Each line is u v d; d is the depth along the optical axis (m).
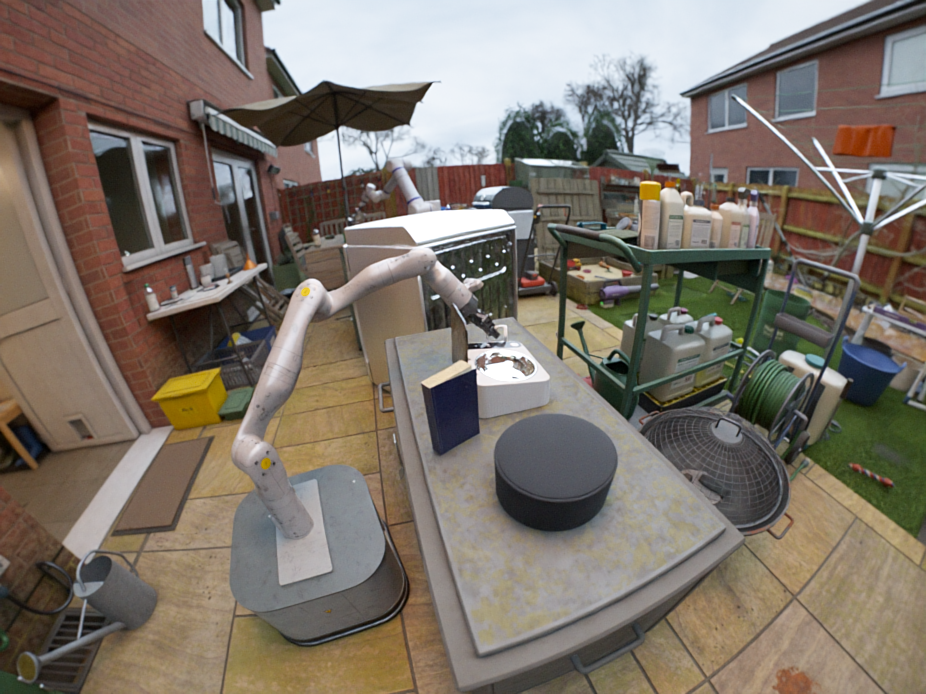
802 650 0.460
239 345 2.286
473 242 1.528
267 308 2.881
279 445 1.516
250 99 3.279
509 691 0.497
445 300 0.917
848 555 0.626
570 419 0.606
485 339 1.188
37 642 0.402
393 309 1.510
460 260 1.497
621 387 1.096
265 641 0.662
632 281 3.079
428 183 5.447
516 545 0.479
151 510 1.023
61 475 1.116
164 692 0.449
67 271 1.014
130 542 0.866
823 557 0.661
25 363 1.029
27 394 1.088
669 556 0.410
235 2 2.454
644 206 0.837
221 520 1.060
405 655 0.675
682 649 0.587
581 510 0.468
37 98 0.620
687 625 0.643
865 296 2.623
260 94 3.647
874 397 1.180
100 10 0.760
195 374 1.705
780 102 4.377
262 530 0.754
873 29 1.930
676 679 0.521
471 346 0.934
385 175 5.034
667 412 1.048
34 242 0.851
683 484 0.534
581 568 0.425
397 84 2.343
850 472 0.917
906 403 1.134
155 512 1.018
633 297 3.170
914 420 1.012
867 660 0.356
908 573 0.474
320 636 0.669
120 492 1.097
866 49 2.205
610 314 2.826
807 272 3.824
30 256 0.874
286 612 0.574
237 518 0.780
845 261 3.119
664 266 3.750
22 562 0.471
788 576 0.660
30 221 0.805
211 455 1.419
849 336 2.032
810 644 0.463
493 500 0.570
